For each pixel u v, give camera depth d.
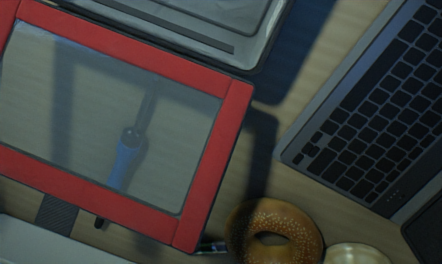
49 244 0.620
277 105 0.490
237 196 0.547
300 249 0.512
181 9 0.463
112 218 0.399
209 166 0.398
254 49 0.436
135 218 0.398
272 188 0.532
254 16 0.453
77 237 0.634
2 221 0.634
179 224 0.396
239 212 0.526
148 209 0.398
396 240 0.521
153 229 0.396
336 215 0.526
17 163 0.407
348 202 0.516
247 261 0.537
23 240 0.617
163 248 0.606
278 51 0.467
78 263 0.606
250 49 0.439
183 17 0.460
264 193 0.537
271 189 0.532
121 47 0.410
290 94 0.482
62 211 0.403
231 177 0.539
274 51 0.468
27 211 0.637
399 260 0.530
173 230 0.395
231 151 0.399
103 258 0.620
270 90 0.485
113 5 0.438
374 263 0.523
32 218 0.640
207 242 0.578
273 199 0.523
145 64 0.408
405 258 0.527
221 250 0.566
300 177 0.518
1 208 0.646
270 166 0.521
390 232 0.519
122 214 0.398
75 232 0.631
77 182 0.403
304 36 0.455
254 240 0.543
